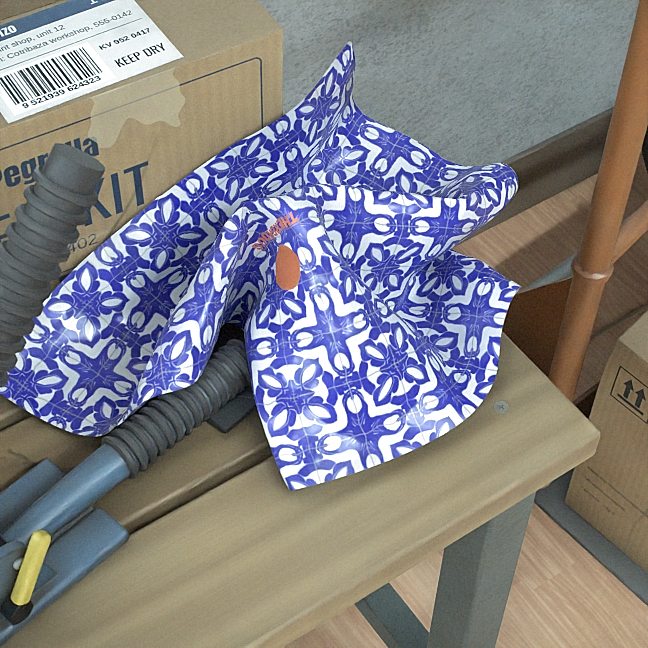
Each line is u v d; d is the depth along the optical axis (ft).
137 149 2.240
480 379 2.346
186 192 2.354
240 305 2.390
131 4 2.253
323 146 2.567
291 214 2.178
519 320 3.756
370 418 2.231
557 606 3.781
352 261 2.316
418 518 2.204
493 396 2.365
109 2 2.255
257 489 2.233
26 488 2.190
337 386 2.210
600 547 3.885
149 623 2.075
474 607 2.722
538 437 2.311
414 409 2.257
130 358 2.375
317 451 2.214
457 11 3.828
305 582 2.126
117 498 2.216
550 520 3.959
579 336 3.420
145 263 2.373
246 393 2.339
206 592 2.111
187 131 2.273
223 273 2.182
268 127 2.359
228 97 2.268
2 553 1.946
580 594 3.806
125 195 2.301
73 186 1.678
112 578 2.123
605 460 3.687
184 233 2.379
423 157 2.599
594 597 3.801
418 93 3.979
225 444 2.289
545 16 4.094
